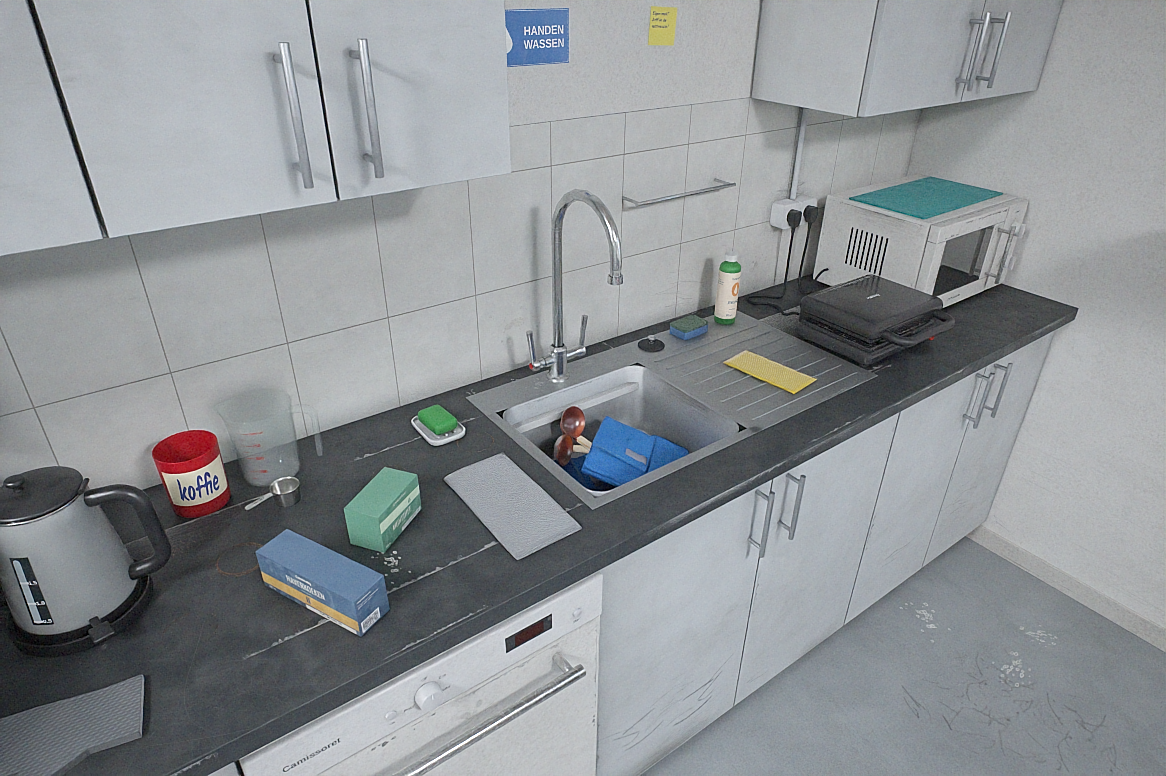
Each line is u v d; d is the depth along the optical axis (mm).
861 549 1951
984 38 1680
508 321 1668
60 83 769
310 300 1370
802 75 1697
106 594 1024
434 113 1024
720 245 1993
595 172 1642
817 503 1680
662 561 1387
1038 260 2149
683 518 1305
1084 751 1886
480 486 1331
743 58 1776
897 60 1592
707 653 1659
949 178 2291
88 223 834
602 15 1499
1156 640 2175
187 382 1297
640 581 1370
